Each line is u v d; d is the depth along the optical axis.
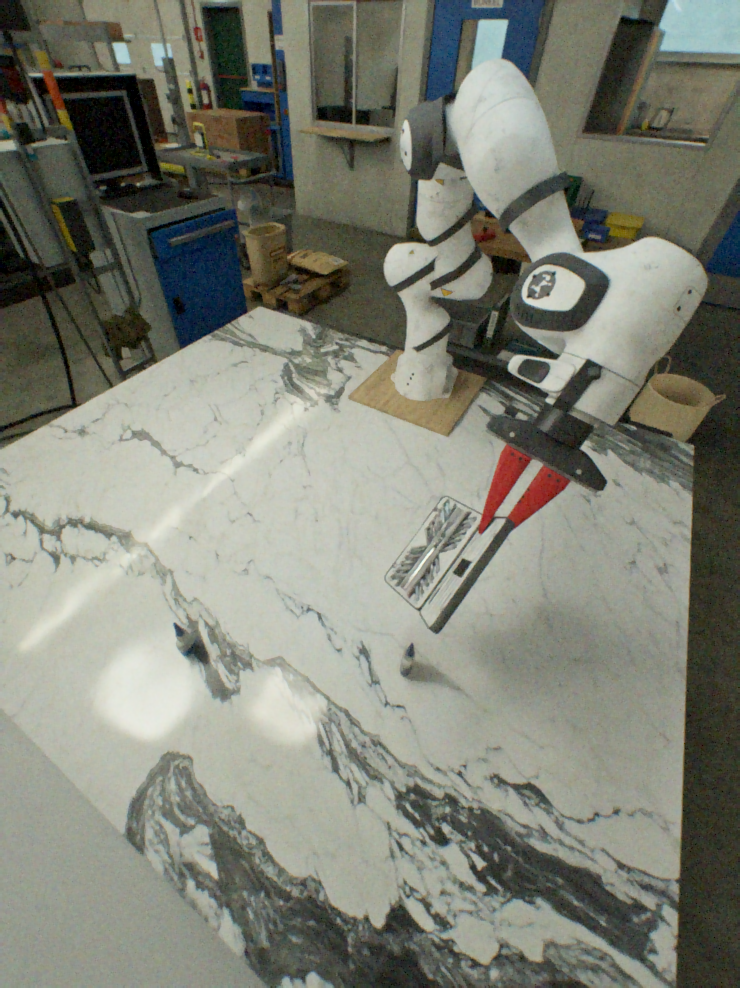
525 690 0.666
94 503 0.910
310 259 3.687
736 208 2.493
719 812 1.258
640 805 0.567
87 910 0.312
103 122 2.118
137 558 0.816
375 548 0.847
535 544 0.864
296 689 0.658
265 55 7.890
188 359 1.329
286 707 0.640
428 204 0.820
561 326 0.451
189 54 8.540
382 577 0.801
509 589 0.790
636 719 0.641
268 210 4.008
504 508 0.929
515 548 0.855
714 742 1.386
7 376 2.761
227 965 0.418
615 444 1.092
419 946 0.473
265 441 1.065
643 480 1.002
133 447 1.037
